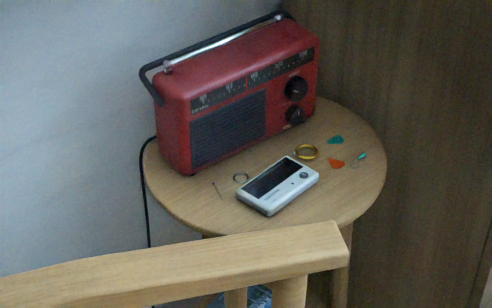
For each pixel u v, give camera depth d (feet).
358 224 4.536
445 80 3.571
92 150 3.996
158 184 3.695
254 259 3.207
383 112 3.965
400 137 3.955
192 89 3.419
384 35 3.724
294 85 3.660
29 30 3.413
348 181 3.644
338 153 3.779
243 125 3.678
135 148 4.171
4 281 3.225
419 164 3.941
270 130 3.810
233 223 3.499
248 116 3.664
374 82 3.916
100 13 3.588
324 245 3.243
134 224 4.482
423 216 4.093
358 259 4.690
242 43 3.628
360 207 3.527
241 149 3.779
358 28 3.830
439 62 3.550
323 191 3.608
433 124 3.748
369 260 4.614
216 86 3.461
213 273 3.170
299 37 3.638
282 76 3.647
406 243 4.293
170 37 3.912
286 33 3.665
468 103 3.532
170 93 3.434
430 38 3.526
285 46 3.598
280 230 3.311
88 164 4.030
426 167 3.914
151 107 4.084
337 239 3.263
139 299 3.181
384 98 3.915
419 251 4.243
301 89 3.692
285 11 3.810
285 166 3.650
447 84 3.573
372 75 3.904
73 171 3.994
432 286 4.294
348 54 3.964
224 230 3.473
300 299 3.414
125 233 4.477
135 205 4.404
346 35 3.913
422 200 4.044
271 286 4.769
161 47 3.911
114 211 4.328
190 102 3.422
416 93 3.739
